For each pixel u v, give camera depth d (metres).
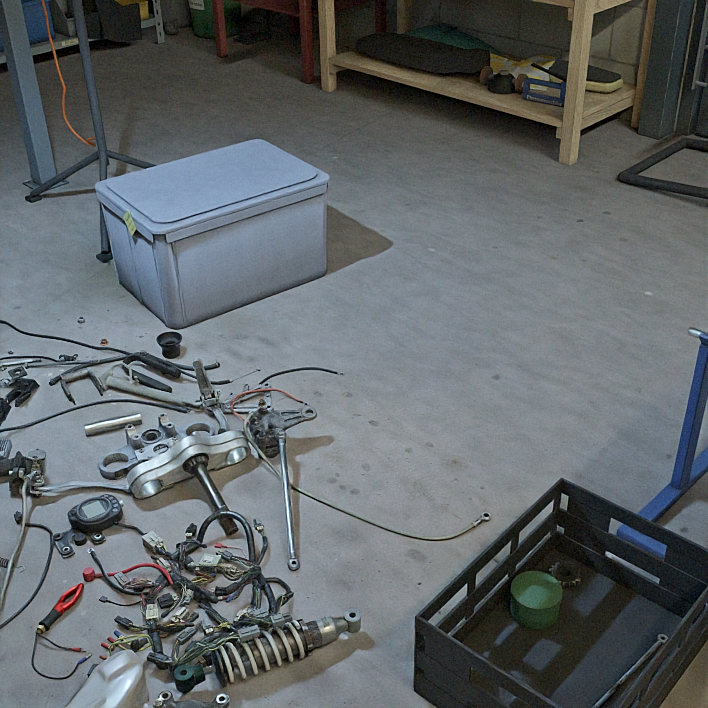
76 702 1.390
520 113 3.239
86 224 2.891
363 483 1.885
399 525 1.785
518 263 2.626
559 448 1.962
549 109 3.237
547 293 2.487
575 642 1.542
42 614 1.625
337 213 2.917
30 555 1.741
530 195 2.995
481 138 3.408
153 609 1.594
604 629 1.562
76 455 1.977
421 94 3.819
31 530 1.795
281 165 2.488
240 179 2.418
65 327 2.398
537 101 3.293
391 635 1.572
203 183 2.402
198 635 1.580
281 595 1.569
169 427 1.967
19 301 2.512
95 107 2.754
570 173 3.132
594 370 2.192
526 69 3.485
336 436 2.011
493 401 2.101
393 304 2.457
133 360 2.238
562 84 3.209
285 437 1.904
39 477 1.850
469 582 1.483
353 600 1.636
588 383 2.150
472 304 2.449
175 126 3.576
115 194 2.375
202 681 1.470
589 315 2.392
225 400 2.105
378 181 3.111
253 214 2.335
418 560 1.710
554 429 2.014
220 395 2.142
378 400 2.113
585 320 2.373
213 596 1.607
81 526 1.766
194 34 4.602
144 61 4.274
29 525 1.800
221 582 1.676
